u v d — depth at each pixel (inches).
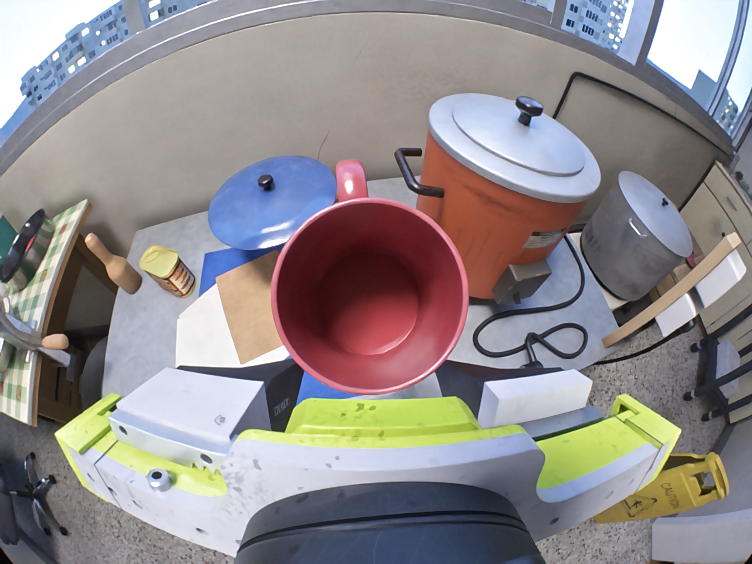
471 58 17.44
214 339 17.11
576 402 2.85
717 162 28.26
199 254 21.04
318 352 5.53
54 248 13.64
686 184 36.63
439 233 4.64
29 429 21.75
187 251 21.20
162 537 21.47
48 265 12.66
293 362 4.70
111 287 24.10
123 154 16.34
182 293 18.29
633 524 21.13
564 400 2.82
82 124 12.01
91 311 32.04
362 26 14.45
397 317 8.06
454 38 15.90
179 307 18.36
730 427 22.07
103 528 17.65
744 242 24.83
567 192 10.19
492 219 12.43
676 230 18.80
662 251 18.99
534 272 14.31
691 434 27.70
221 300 18.70
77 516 16.13
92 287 27.74
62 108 9.99
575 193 10.22
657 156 28.68
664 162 30.00
